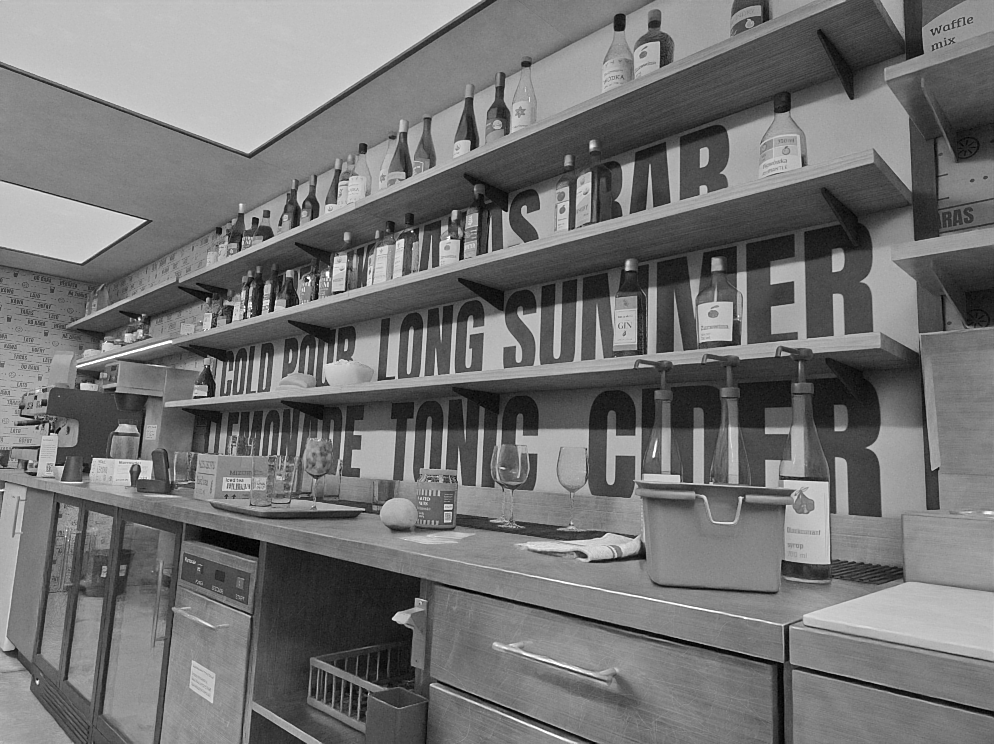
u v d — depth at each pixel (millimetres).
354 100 2395
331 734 1390
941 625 686
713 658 785
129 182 3220
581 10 1874
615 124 1682
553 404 1889
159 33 2076
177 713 1820
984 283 1169
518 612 1002
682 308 1639
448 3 1882
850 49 1350
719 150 1624
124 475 2925
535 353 1963
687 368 1398
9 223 3919
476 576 1044
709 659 788
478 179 2041
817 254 1427
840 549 1308
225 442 3371
